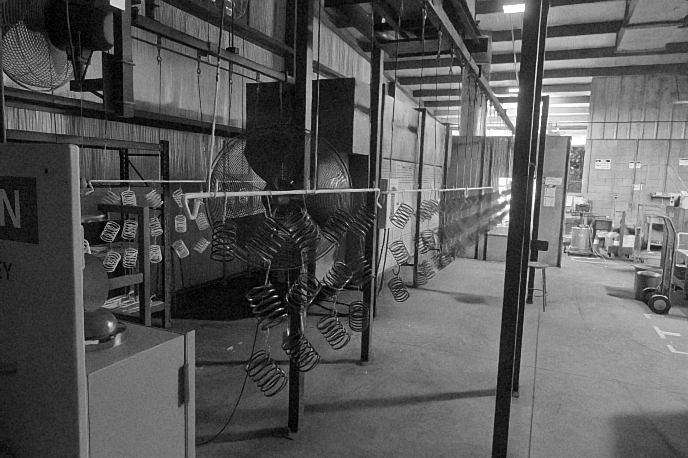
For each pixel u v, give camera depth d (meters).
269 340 4.638
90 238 4.708
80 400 0.353
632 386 3.863
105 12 1.566
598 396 3.660
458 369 4.088
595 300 6.675
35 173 0.345
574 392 3.716
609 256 10.438
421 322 5.383
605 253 11.248
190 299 6.012
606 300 6.696
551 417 3.308
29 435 0.376
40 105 4.404
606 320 5.712
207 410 3.243
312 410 3.292
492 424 3.186
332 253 5.222
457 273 8.255
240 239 2.466
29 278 0.358
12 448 0.387
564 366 4.236
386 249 5.499
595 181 12.722
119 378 0.508
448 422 3.192
